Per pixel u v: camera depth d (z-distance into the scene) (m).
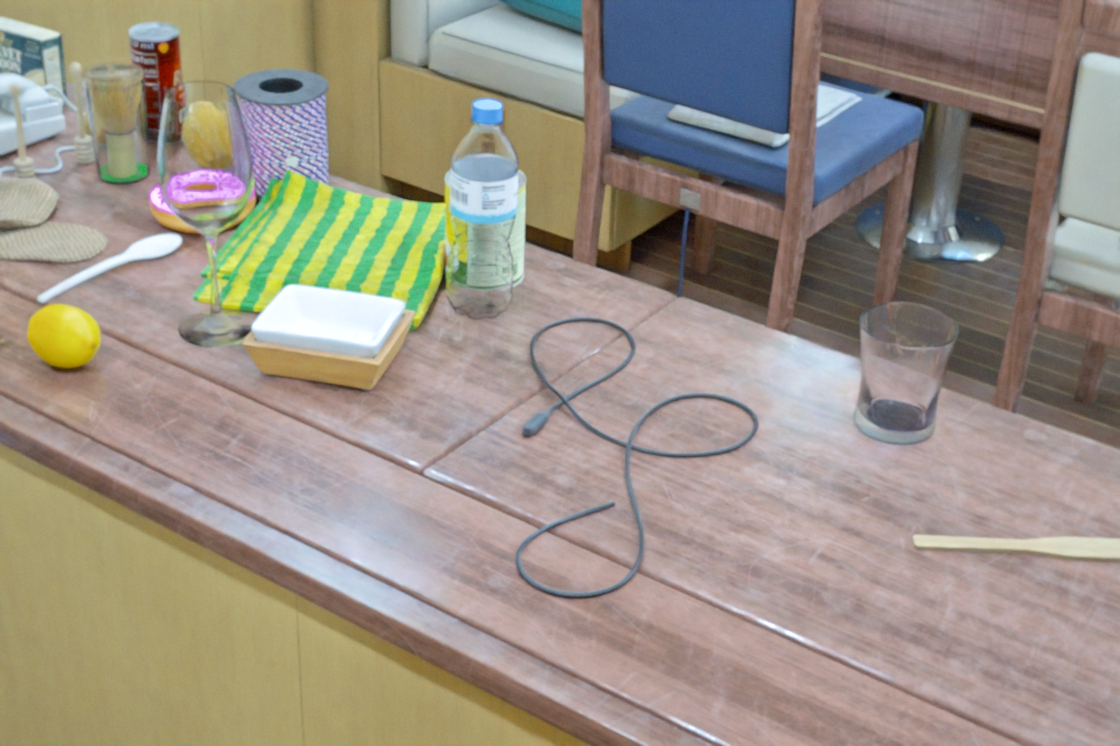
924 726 1.179
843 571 1.325
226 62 3.602
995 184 4.071
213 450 1.439
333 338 1.503
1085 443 1.492
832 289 3.593
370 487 1.400
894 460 1.459
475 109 1.556
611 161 3.135
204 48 3.539
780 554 1.341
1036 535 1.373
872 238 3.786
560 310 1.665
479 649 1.232
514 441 1.465
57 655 1.592
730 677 1.215
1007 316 3.517
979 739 1.170
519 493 1.400
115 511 1.441
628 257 3.618
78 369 1.543
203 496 1.382
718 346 1.615
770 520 1.379
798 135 2.855
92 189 1.862
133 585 1.470
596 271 1.737
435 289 1.670
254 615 1.382
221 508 1.369
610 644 1.242
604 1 2.963
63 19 3.225
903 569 1.329
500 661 1.222
